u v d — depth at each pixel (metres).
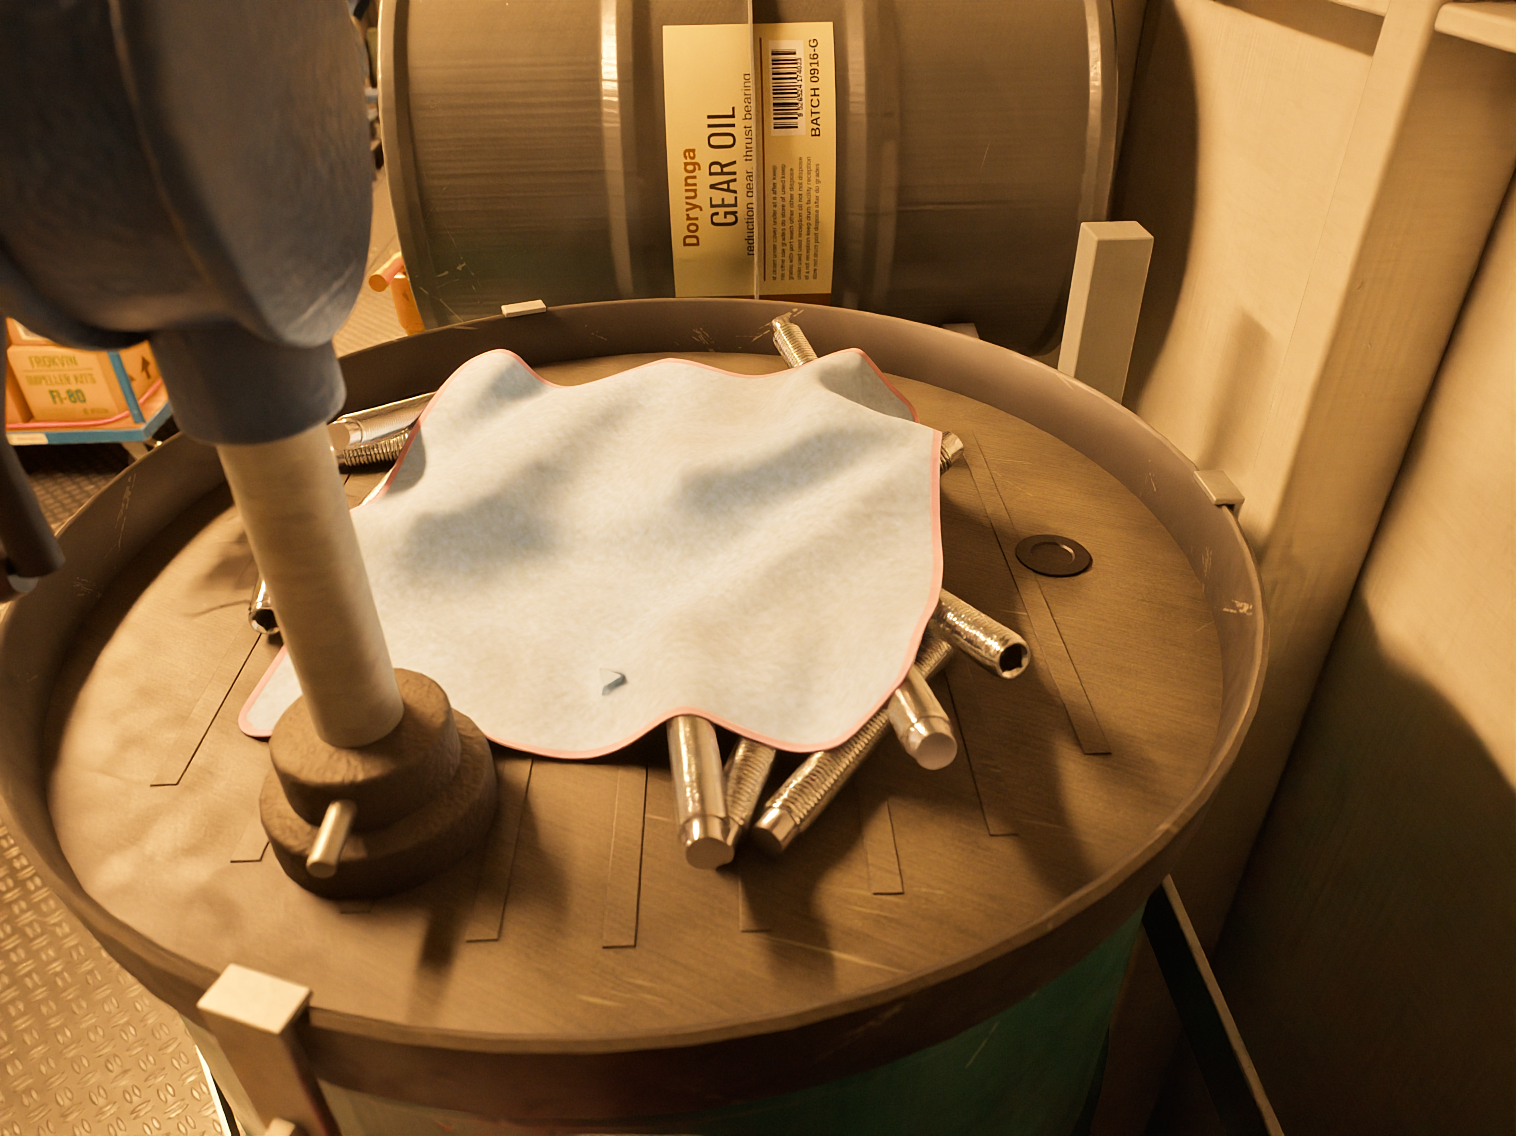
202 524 0.625
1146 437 0.620
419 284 0.892
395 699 0.402
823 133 0.844
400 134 0.832
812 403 0.599
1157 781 0.445
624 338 0.810
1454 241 0.549
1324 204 0.701
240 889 0.408
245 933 0.392
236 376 0.302
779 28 0.840
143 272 0.255
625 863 0.414
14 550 0.353
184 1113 1.271
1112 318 0.789
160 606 0.559
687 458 0.577
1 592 0.359
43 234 0.244
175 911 0.400
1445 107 0.511
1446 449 0.589
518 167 0.847
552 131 0.839
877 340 0.773
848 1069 0.347
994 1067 0.426
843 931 0.388
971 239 0.886
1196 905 0.858
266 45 0.259
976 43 0.840
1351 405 0.602
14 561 0.356
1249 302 0.806
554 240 0.876
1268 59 0.767
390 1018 0.363
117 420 2.413
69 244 0.246
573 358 0.809
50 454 2.640
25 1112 1.276
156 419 2.452
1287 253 0.749
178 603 0.561
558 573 0.573
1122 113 1.028
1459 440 0.578
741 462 0.572
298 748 0.397
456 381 0.675
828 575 0.525
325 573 0.355
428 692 0.423
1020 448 0.683
